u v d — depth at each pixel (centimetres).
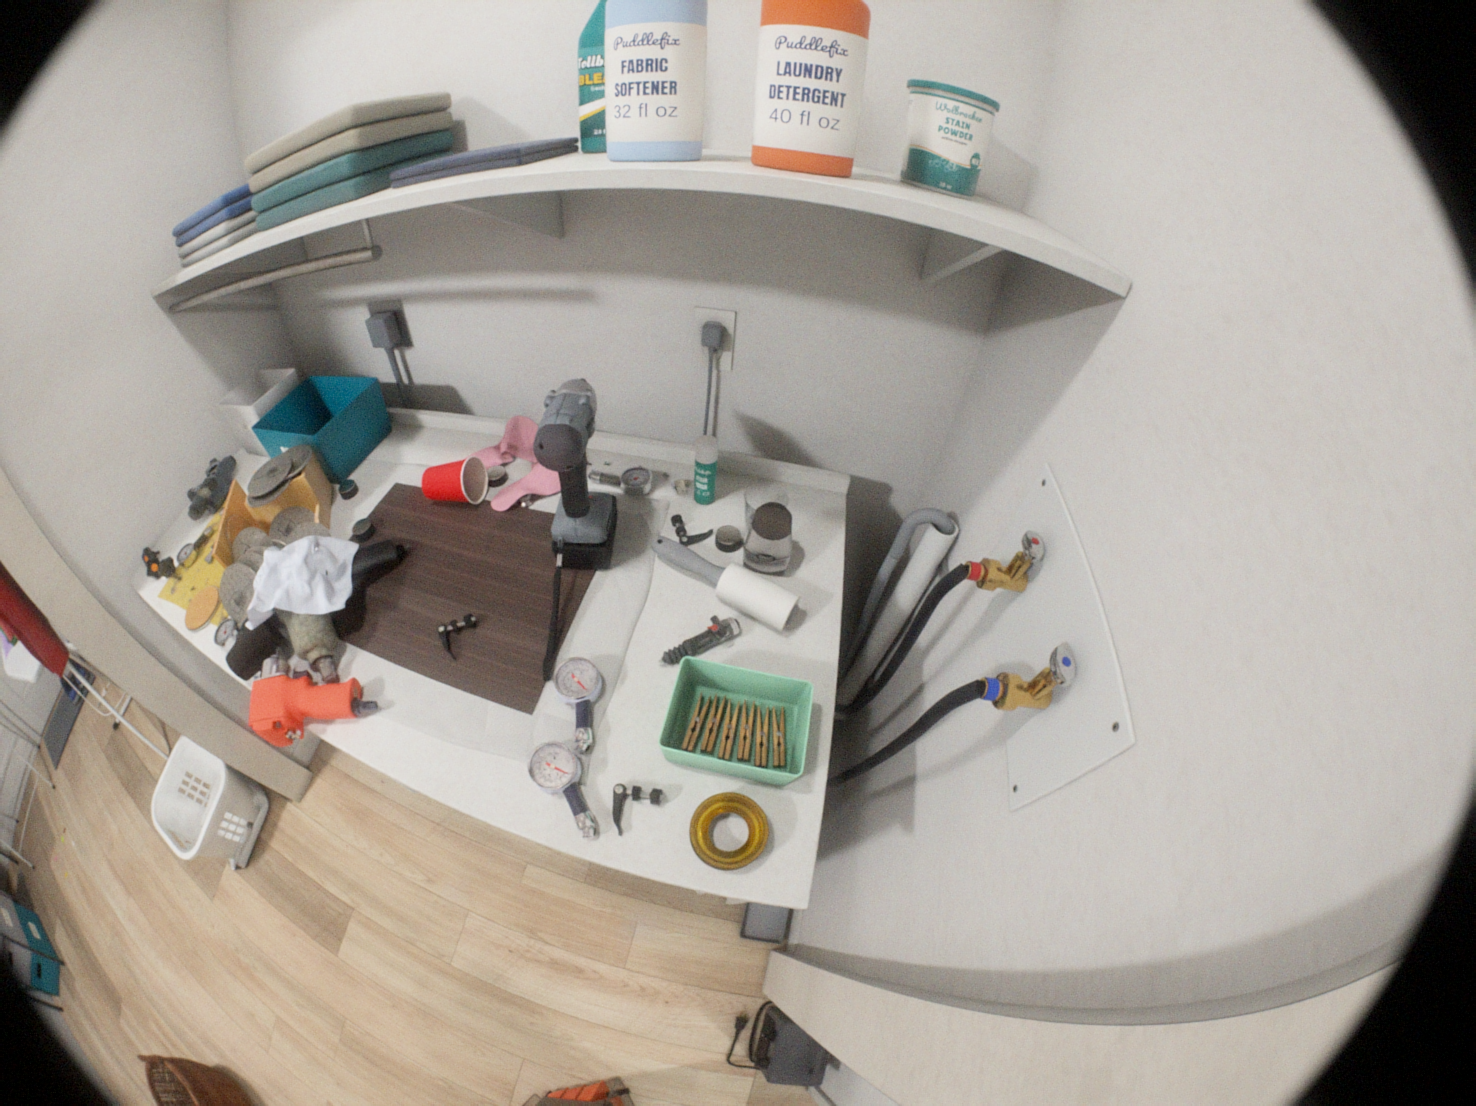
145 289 47.9
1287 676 12.4
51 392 30.4
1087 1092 8.7
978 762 47.6
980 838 41.4
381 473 81.9
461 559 68.5
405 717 51.5
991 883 35.9
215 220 42.9
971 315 65.5
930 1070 22.9
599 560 66.4
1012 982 25.4
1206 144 14.6
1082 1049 11.6
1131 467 30.6
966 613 61.8
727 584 62.5
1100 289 34.5
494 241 73.1
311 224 40.6
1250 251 14.2
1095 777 27.6
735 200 62.2
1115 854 22.0
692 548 72.2
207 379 73.9
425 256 76.7
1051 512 42.7
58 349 29.4
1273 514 15.1
